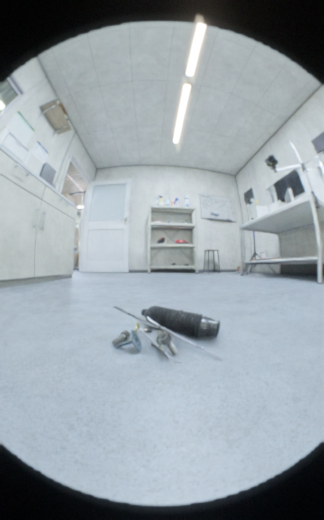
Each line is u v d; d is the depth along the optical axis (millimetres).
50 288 664
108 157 2434
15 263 574
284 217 1149
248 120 1223
